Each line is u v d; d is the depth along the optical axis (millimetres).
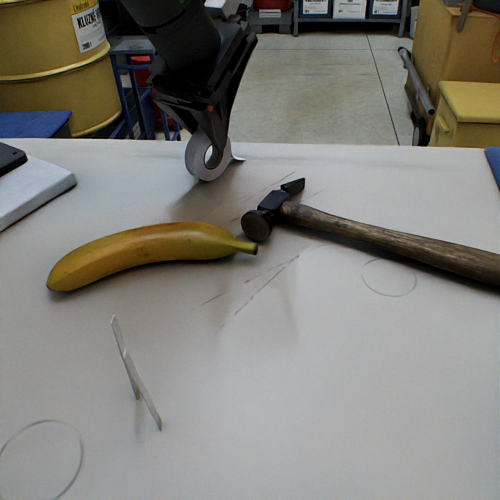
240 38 392
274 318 333
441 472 242
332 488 239
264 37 3996
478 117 1507
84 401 285
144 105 2261
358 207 439
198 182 487
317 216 397
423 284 355
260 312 338
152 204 457
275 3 3899
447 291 348
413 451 252
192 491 240
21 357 313
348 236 388
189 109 399
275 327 326
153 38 355
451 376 289
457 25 1736
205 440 263
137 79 2375
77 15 1669
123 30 3223
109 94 1964
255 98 2911
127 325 333
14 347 320
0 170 478
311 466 249
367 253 386
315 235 408
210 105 385
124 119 2027
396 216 425
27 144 575
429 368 295
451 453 250
